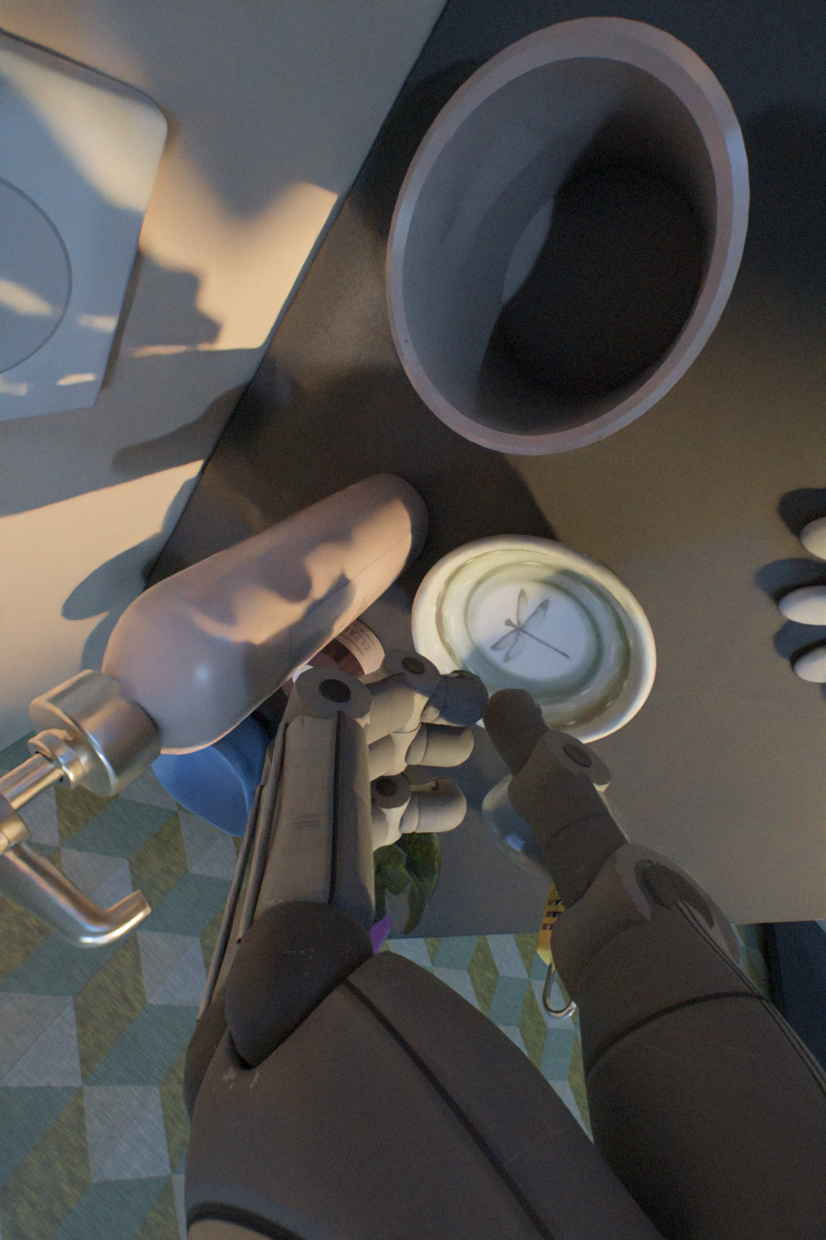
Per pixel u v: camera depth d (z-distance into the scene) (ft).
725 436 0.485
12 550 0.660
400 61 0.464
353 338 0.615
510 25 0.421
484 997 1.983
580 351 0.489
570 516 0.592
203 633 0.380
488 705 0.452
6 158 0.286
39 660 1.057
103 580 0.953
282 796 0.270
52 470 0.586
